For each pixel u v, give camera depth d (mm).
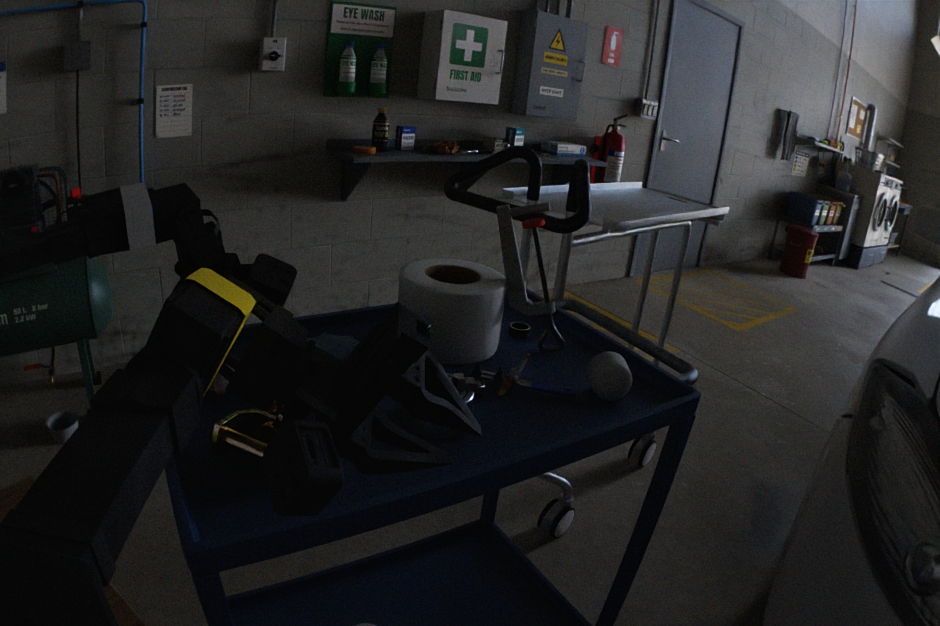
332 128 2336
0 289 1436
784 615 845
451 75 2376
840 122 5353
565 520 1565
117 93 1727
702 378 2646
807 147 5100
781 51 4156
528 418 686
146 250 2058
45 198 1708
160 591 1204
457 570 1149
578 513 1703
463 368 784
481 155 2542
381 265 2786
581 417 699
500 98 2772
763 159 4597
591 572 1477
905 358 892
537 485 1814
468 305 755
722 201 4416
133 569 1243
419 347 365
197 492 492
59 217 1568
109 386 237
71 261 1620
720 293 3955
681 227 4188
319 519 460
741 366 2823
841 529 757
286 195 2344
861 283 5082
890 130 6854
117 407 227
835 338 3419
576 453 621
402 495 503
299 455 303
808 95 4737
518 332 886
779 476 1943
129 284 2065
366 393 394
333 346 704
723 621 1315
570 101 2876
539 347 856
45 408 1778
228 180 2159
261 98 2091
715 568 1502
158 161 1945
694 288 3975
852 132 5767
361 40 2216
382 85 2288
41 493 165
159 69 1789
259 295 368
